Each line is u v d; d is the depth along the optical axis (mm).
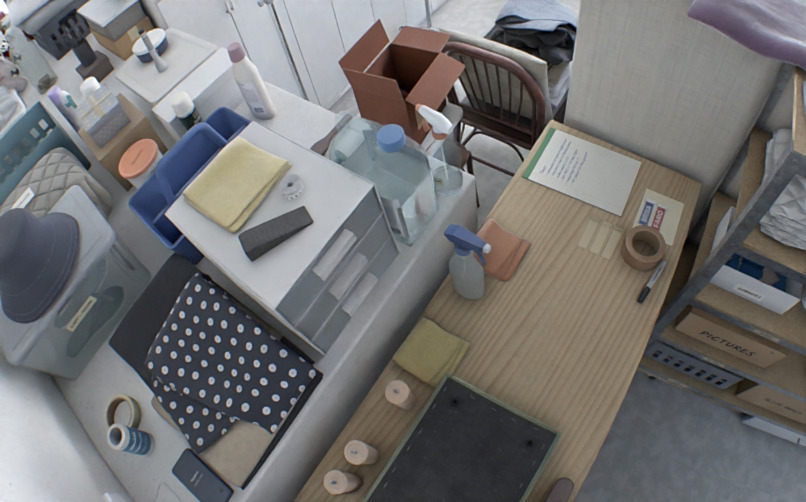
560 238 1169
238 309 753
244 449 663
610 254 1135
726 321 1174
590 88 1285
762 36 799
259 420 690
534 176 1284
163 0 1435
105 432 678
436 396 857
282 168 769
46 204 828
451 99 1932
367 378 963
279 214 723
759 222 855
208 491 628
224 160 775
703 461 1489
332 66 2575
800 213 794
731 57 965
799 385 1170
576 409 908
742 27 821
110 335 816
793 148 639
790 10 852
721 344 1247
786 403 1297
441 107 1642
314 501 780
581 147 1345
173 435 698
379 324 911
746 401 1439
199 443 656
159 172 861
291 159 795
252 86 1109
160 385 695
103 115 947
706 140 1184
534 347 999
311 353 826
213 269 933
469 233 880
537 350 995
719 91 1051
